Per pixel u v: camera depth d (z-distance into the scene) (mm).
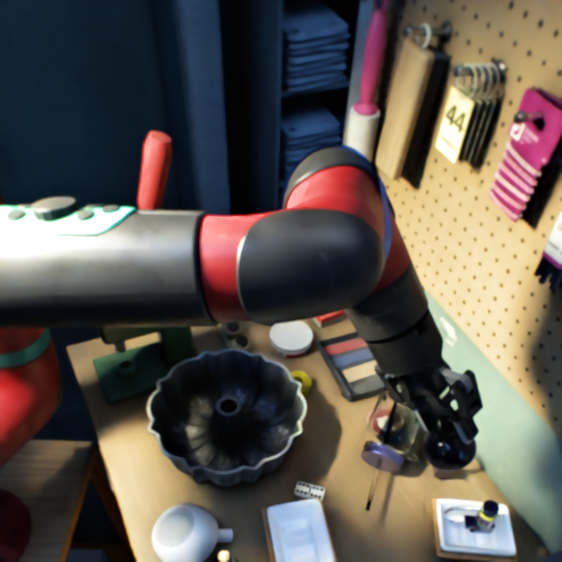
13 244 403
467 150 731
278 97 1961
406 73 753
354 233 397
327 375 1109
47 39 1846
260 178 2334
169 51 1881
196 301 405
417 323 571
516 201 674
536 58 631
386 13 828
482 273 814
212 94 1848
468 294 857
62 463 1166
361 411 1061
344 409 1061
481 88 665
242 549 881
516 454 909
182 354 1059
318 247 391
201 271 395
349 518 926
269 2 1792
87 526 1806
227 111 2257
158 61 2017
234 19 2030
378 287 528
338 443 1013
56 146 2075
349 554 889
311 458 990
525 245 725
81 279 401
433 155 829
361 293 418
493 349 846
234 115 2281
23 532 1064
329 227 394
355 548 896
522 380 812
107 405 1028
